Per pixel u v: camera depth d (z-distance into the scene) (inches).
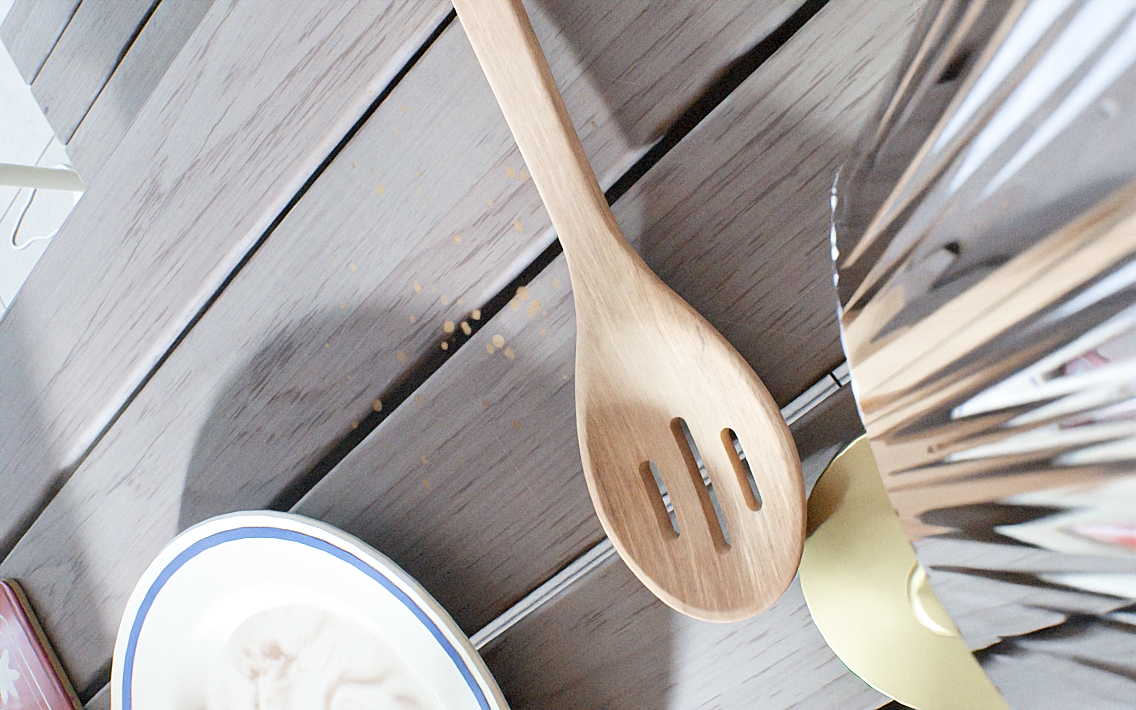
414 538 11.55
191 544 12.28
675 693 10.06
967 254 2.52
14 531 15.64
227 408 12.89
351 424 11.89
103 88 31.27
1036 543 2.56
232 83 12.28
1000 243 2.29
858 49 8.63
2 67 61.89
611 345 9.44
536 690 10.90
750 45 9.14
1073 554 2.36
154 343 13.43
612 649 10.38
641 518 9.43
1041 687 3.08
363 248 11.53
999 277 2.34
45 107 32.52
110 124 30.93
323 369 12.00
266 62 11.97
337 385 11.92
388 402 11.88
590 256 9.44
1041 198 2.04
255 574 12.00
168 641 12.92
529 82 9.62
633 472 9.53
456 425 11.11
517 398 10.68
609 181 9.99
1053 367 2.15
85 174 31.75
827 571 8.74
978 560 3.09
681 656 9.99
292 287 12.13
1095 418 2.02
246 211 12.35
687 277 9.61
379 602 10.98
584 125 10.00
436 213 10.98
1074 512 2.26
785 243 9.11
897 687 8.53
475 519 11.10
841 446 9.01
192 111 12.68
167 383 13.42
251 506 12.83
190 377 13.18
